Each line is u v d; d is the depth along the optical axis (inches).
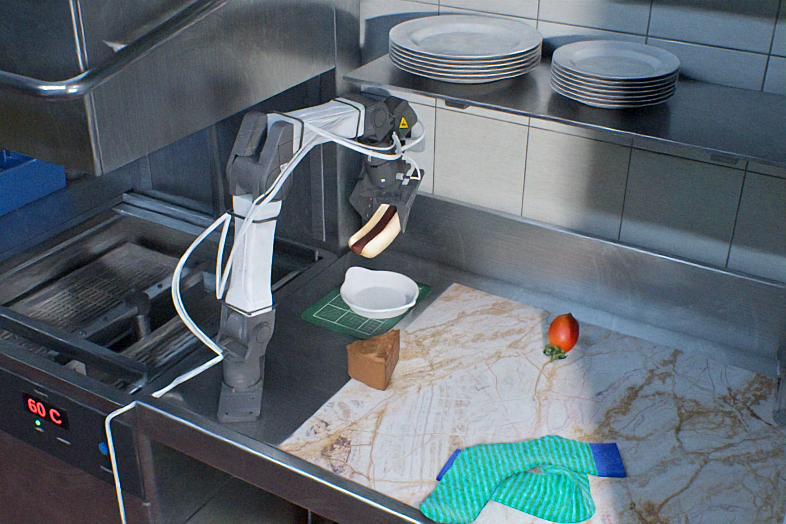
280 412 62.38
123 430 63.82
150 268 89.96
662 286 70.22
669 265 69.22
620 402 63.48
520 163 73.16
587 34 66.13
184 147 86.32
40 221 86.73
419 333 70.69
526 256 75.38
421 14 72.28
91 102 52.74
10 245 82.61
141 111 56.12
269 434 60.41
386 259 80.79
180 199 89.52
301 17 67.53
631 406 63.10
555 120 57.08
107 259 90.16
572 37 66.79
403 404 63.14
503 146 73.33
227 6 60.37
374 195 69.11
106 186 93.56
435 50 63.31
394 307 73.40
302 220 82.43
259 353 62.66
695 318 69.90
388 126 65.50
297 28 67.45
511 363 67.37
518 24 66.78
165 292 80.84
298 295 75.49
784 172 63.01
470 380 65.55
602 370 66.69
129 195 89.74
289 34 66.81
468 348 68.99
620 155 68.59
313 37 69.43
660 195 68.26
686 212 67.76
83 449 67.60
